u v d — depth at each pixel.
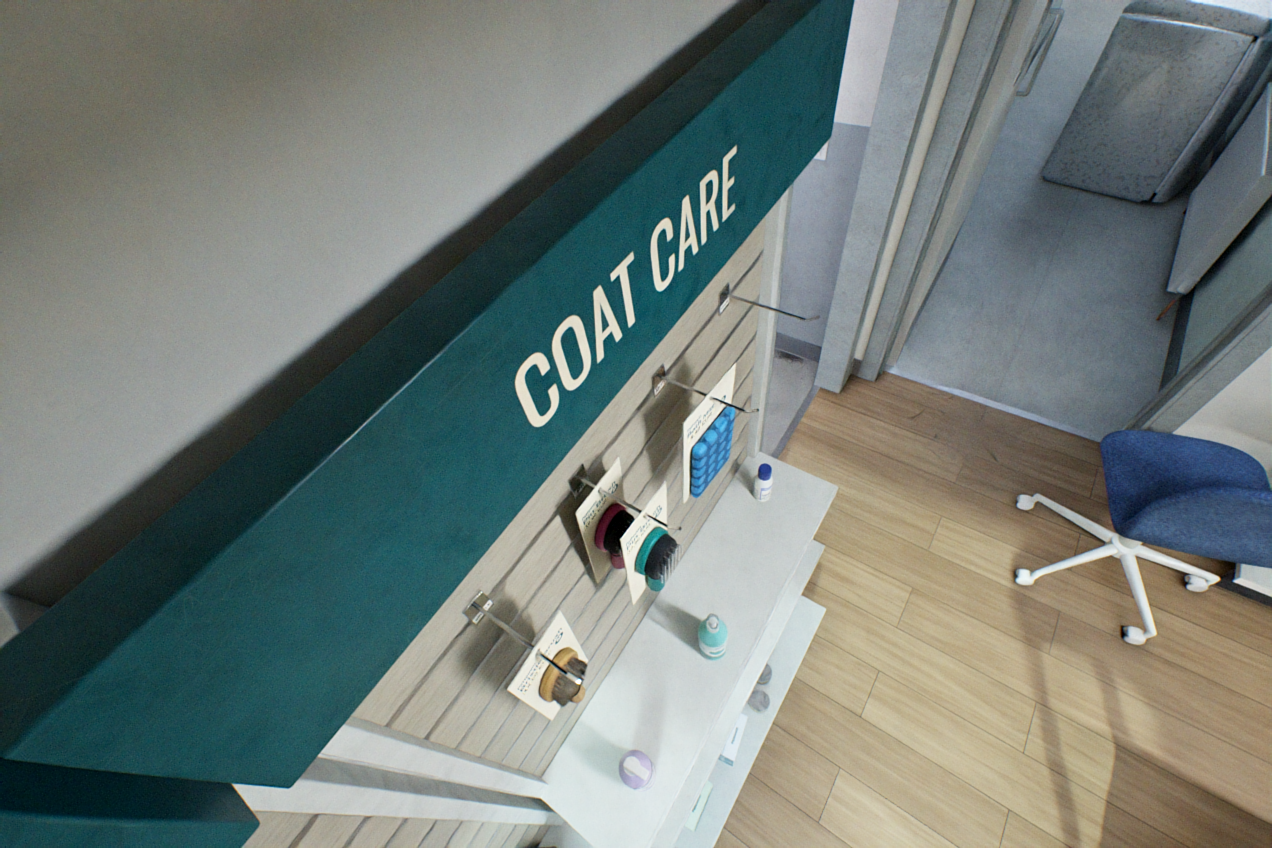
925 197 1.969
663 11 0.542
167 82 0.267
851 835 1.724
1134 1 2.740
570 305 0.435
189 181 0.289
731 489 1.445
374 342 0.356
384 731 0.573
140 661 0.264
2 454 0.272
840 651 2.037
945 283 3.072
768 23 0.571
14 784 0.259
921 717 1.880
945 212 2.100
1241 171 2.434
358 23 0.325
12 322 0.256
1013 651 1.959
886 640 2.037
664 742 1.124
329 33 0.315
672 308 0.587
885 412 2.626
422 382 0.340
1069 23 4.641
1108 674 1.880
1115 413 2.453
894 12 1.651
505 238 0.405
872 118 1.747
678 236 0.535
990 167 3.638
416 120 0.377
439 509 0.401
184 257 0.300
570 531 0.779
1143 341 2.657
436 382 0.350
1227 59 2.623
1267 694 1.786
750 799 1.812
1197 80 2.743
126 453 0.314
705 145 0.509
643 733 1.139
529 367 0.423
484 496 0.441
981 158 2.215
